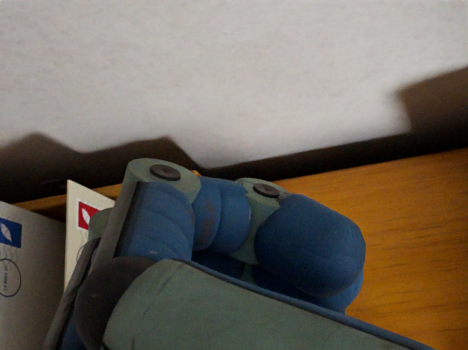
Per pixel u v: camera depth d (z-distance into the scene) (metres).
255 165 0.594
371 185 0.541
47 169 0.578
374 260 0.522
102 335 0.087
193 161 0.580
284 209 0.122
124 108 0.494
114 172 0.591
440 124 0.544
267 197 0.124
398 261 0.517
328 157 0.587
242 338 0.079
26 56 0.430
